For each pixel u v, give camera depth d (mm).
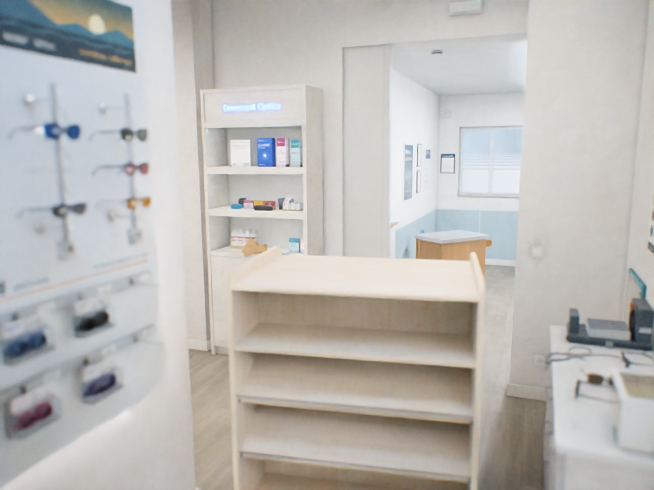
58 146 1574
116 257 2013
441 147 8690
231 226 4976
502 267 8478
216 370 4501
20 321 1580
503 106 8258
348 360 2619
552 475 2042
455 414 2255
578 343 2640
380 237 4542
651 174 2959
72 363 1830
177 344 2538
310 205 4370
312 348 2387
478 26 3968
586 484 1717
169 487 2540
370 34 4262
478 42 4497
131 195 1874
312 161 4359
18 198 1619
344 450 2502
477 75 6414
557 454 1821
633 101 3430
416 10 4108
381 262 2869
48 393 1686
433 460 2418
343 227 4640
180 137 4699
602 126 3515
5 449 1624
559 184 3662
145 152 2129
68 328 1821
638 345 2533
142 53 2083
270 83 4637
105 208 1948
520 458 3181
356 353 2325
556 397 2060
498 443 3346
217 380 4302
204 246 4828
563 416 1911
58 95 1733
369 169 4484
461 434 2511
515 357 3950
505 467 3090
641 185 3228
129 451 2268
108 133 1820
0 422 1604
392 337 2524
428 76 6474
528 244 3795
